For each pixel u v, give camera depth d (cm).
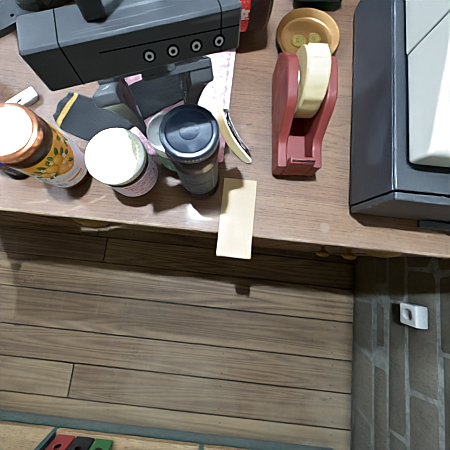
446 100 22.3
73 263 123.7
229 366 116.6
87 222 45.2
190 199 35.0
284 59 30.2
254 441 110.3
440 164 24.7
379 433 94.3
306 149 34.2
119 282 122.4
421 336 80.4
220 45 14.8
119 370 116.0
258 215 34.7
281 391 115.0
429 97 23.6
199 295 121.7
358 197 32.4
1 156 23.9
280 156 31.9
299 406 114.1
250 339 118.5
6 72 38.0
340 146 36.5
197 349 117.7
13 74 38.0
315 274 123.6
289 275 123.5
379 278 104.0
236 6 13.1
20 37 12.3
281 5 40.3
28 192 35.1
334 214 34.8
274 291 122.2
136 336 118.5
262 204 35.0
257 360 117.1
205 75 20.1
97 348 117.5
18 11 38.6
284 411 113.7
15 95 37.4
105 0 13.1
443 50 22.6
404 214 31.5
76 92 37.6
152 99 36.6
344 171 35.9
